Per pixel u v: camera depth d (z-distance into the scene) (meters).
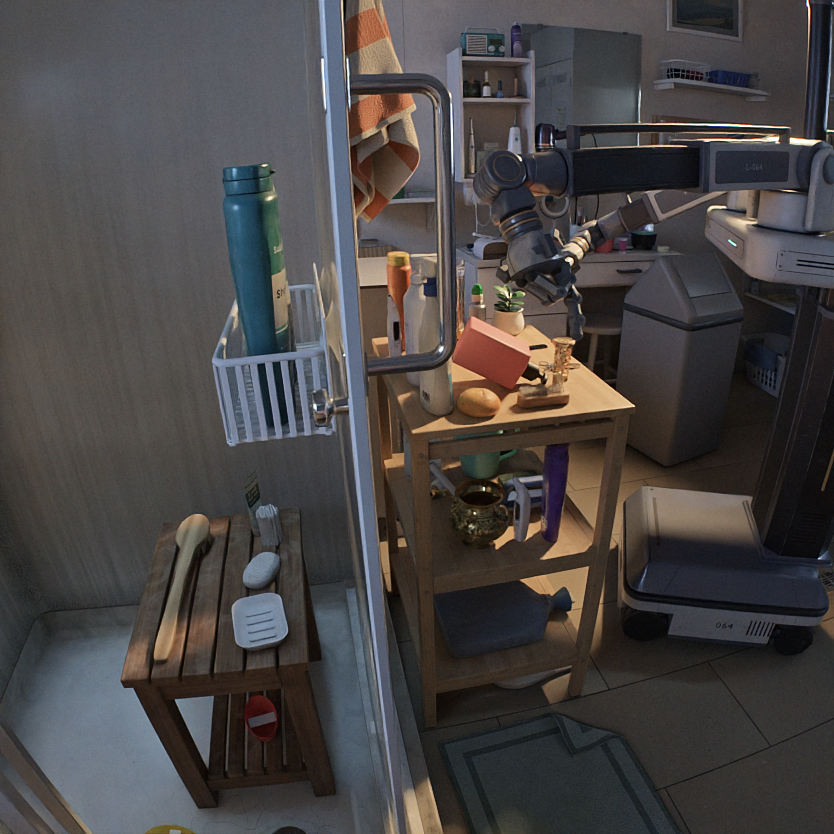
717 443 2.435
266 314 0.471
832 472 1.252
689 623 1.431
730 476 2.267
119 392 1.240
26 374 1.175
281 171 1.115
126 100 0.991
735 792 1.079
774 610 1.341
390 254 1.250
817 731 1.179
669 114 2.586
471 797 1.138
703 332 2.109
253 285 0.456
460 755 1.238
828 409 1.195
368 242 2.609
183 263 1.153
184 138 1.048
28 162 0.994
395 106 1.096
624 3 2.315
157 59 0.970
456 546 1.195
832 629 1.470
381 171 1.245
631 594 1.453
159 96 1.002
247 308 0.467
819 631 1.472
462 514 1.157
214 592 1.046
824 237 0.967
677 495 1.706
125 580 1.453
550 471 1.117
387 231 2.604
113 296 1.149
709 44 2.455
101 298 1.145
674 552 1.466
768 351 2.890
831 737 1.154
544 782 1.161
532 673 1.304
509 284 2.376
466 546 1.194
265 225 0.443
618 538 1.952
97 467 1.304
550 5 2.277
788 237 0.948
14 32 0.877
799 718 1.224
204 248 1.149
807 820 0.978
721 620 1.399
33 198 1.027
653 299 2.194
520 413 1.008
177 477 1.357
